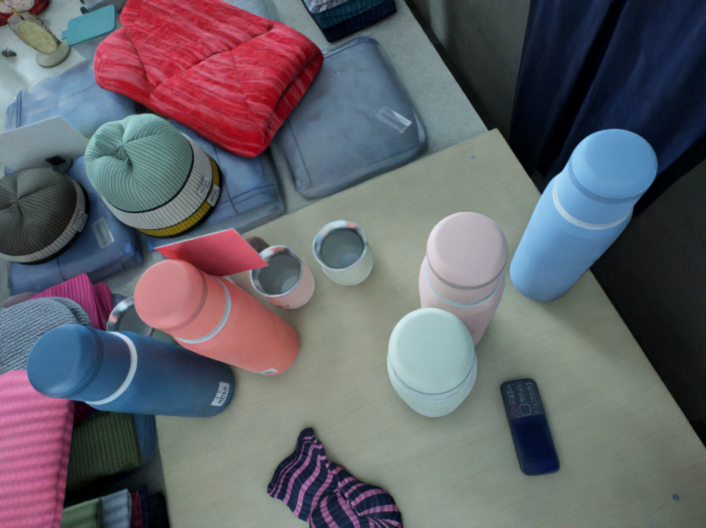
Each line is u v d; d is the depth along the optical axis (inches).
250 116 31.82
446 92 35.08
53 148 34.65
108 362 17.16
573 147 31.91
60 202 30.06
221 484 25.51
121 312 27.02
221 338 18.78
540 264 21.53
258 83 31.72
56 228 30.56
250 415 26.71
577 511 21.91
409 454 24.29
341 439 25.24
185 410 23.17
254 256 19.62
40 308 26.30
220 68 33.58
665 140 23.68
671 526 20.99
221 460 26.02
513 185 29.23
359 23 38.71
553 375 24.44
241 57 33.44
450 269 14.75
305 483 24.30
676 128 22.65
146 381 19.01
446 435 24.31
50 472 19.56
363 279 27.58
